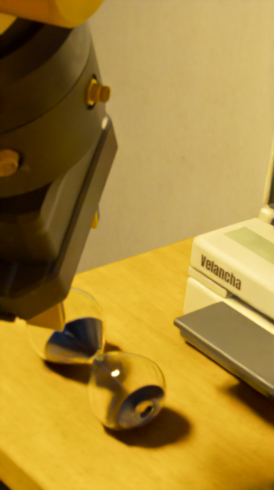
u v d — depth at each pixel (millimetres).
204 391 715
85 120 424
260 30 1085
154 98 1228
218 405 704
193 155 1204
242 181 1159
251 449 668
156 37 1200
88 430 658
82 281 816
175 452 653
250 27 1094
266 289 684
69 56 390
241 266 699
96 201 512
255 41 1094
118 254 1351
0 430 643
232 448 666
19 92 379
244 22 1098
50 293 478
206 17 1136
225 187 1180
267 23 1076
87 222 503
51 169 424
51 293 479
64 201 471
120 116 1280
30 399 676
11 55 372
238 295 705
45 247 461
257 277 690
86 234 504
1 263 473
